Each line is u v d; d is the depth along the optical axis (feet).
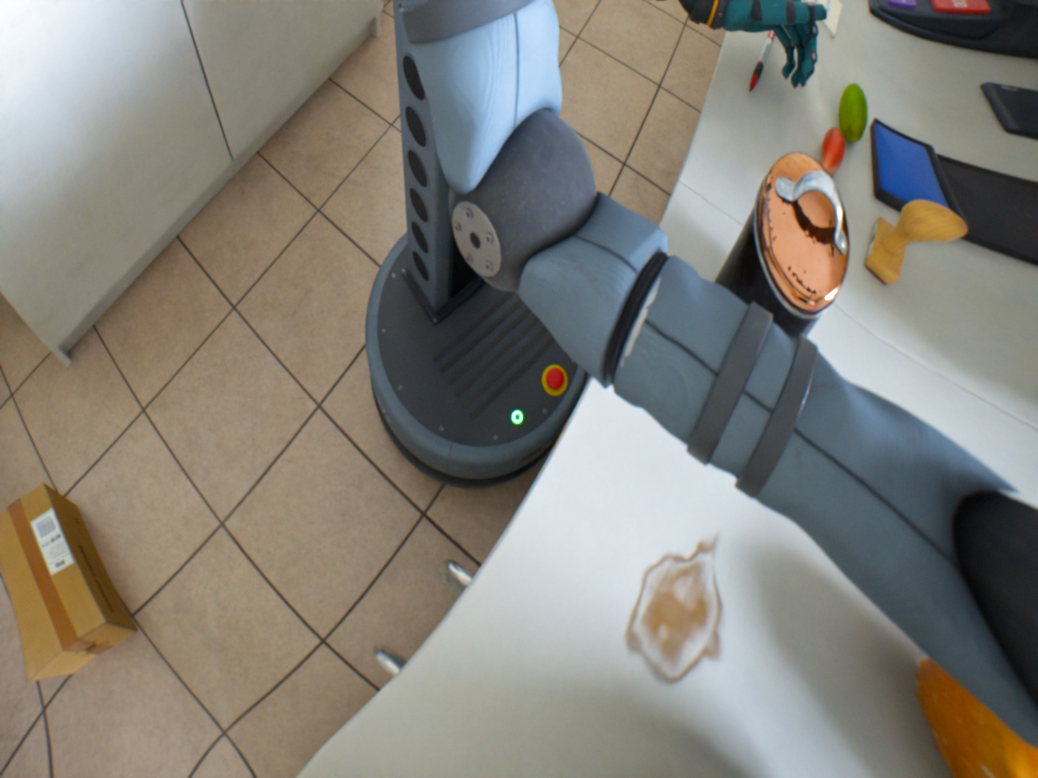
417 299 3.407
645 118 4.922
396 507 3.302
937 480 0.413
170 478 3.509
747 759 0.722
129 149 3.839
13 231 3.241
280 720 2.394
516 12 0.810
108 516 3.315
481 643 0.951
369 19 5.596
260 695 2.520
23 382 3.966
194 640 2.770
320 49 5.159
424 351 3.205
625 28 5.645
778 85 1.755
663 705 0.758
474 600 1.023
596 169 4.665
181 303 4.354
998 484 0.418
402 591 2.957
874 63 1.719
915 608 0.398
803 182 0.925
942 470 0.417
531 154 0.861
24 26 2.902
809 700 0.753
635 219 0.828
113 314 4.331
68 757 2.252
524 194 0.843
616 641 0.860
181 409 3.823
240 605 2.952
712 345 0.631
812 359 0.516
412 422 2.965
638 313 0.721
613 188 4.534
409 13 0.878
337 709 2.448
